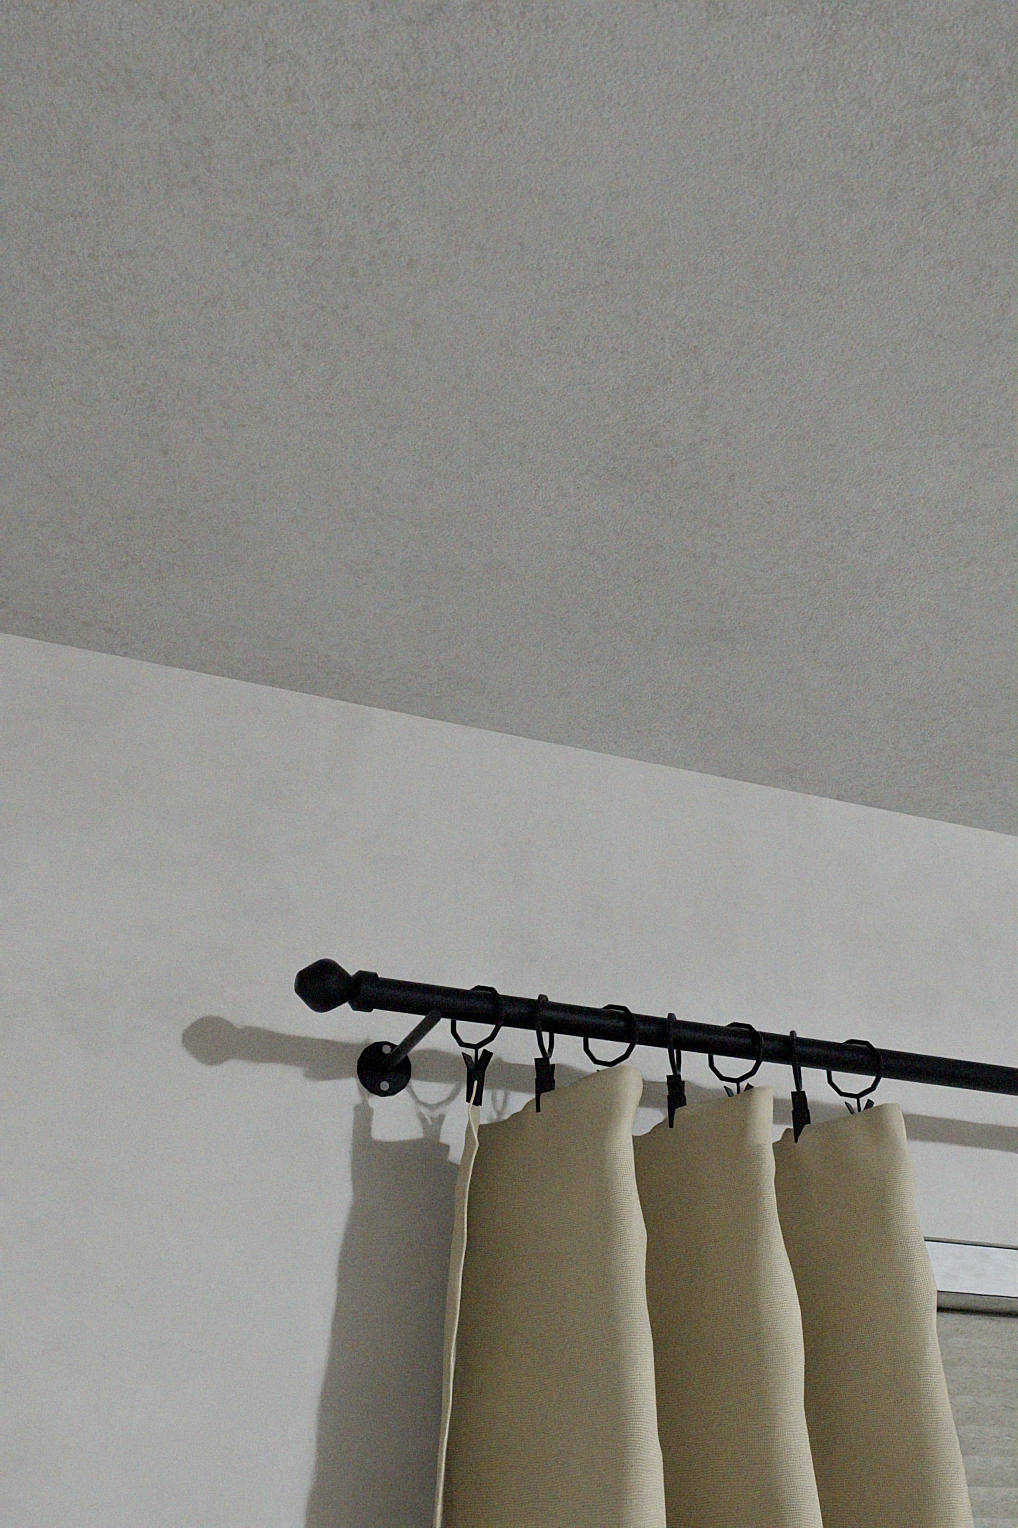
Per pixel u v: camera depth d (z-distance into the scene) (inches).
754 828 44.63
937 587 36.63
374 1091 36.16
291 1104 35.41
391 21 23.59
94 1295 31.84
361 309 28.87
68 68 24.36
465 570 36.16
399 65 24.27
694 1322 32.21
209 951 36.51
